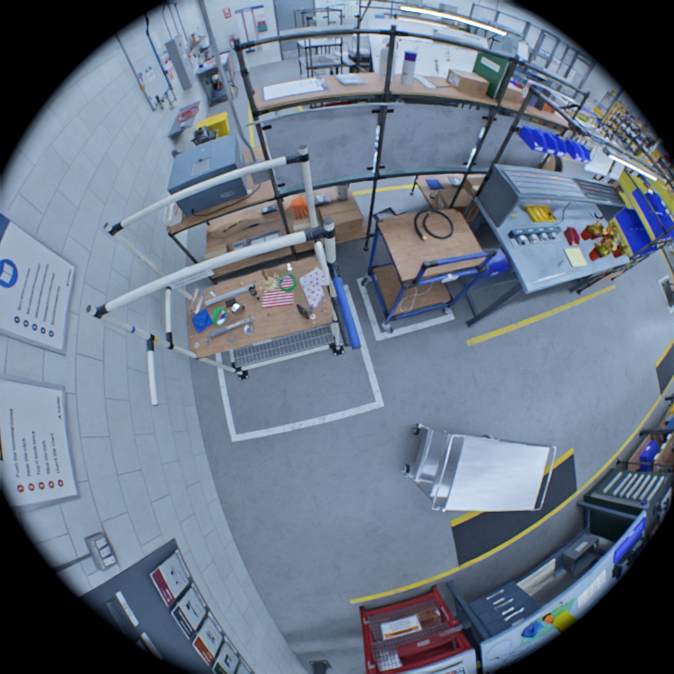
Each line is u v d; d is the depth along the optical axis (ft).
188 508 4.174
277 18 9.567
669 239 3.432
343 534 5.331
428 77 3.137
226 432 6.103
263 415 6.245
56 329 2.245
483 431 6.024
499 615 2.579
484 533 5.101
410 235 4.577
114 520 2.178
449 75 2.909
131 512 2.617
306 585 4.804
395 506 5.541
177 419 5.188
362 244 7.602
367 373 6.534
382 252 7.519
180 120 6.539
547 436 5.848
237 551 5.044
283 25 10.393
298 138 3.539
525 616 2.144
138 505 2.859
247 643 2.740
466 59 5.891
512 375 6.430
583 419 5.890
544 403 6.146
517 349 6.642
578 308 7.022
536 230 4.144
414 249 4.487
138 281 4.785
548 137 2.711
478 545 4.993
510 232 4.166
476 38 4.996
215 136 7.827
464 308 7.009
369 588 4.761
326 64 7.231
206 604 2.739
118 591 1.357
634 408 5.758
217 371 6.561
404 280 4.320
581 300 7.115
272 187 4.633
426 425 6.134
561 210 4.657
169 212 4.489
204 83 9.401
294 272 4.511
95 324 3.208
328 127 3.455
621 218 4.354
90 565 1.267
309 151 3.873
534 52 8.063
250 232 6.878
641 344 6.535
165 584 2.162
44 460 1.448
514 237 4.190
